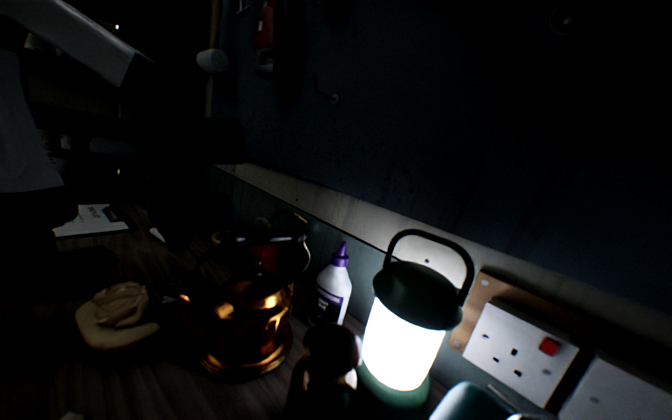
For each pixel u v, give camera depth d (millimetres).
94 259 433
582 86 236
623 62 218
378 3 371
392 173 375
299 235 330
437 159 329
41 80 1558
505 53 273
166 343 319
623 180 223
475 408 167
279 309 315
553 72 248
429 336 237
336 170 449
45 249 374
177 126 347
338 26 424
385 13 365
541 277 278
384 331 253
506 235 284
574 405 232
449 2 307
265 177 631
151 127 1317
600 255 235
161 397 258
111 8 1072
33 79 1533
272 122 569
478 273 309
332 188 459
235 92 672
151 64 297
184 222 360
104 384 258
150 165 993
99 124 1824
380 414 253
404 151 360
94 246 470
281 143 552
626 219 223
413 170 352
